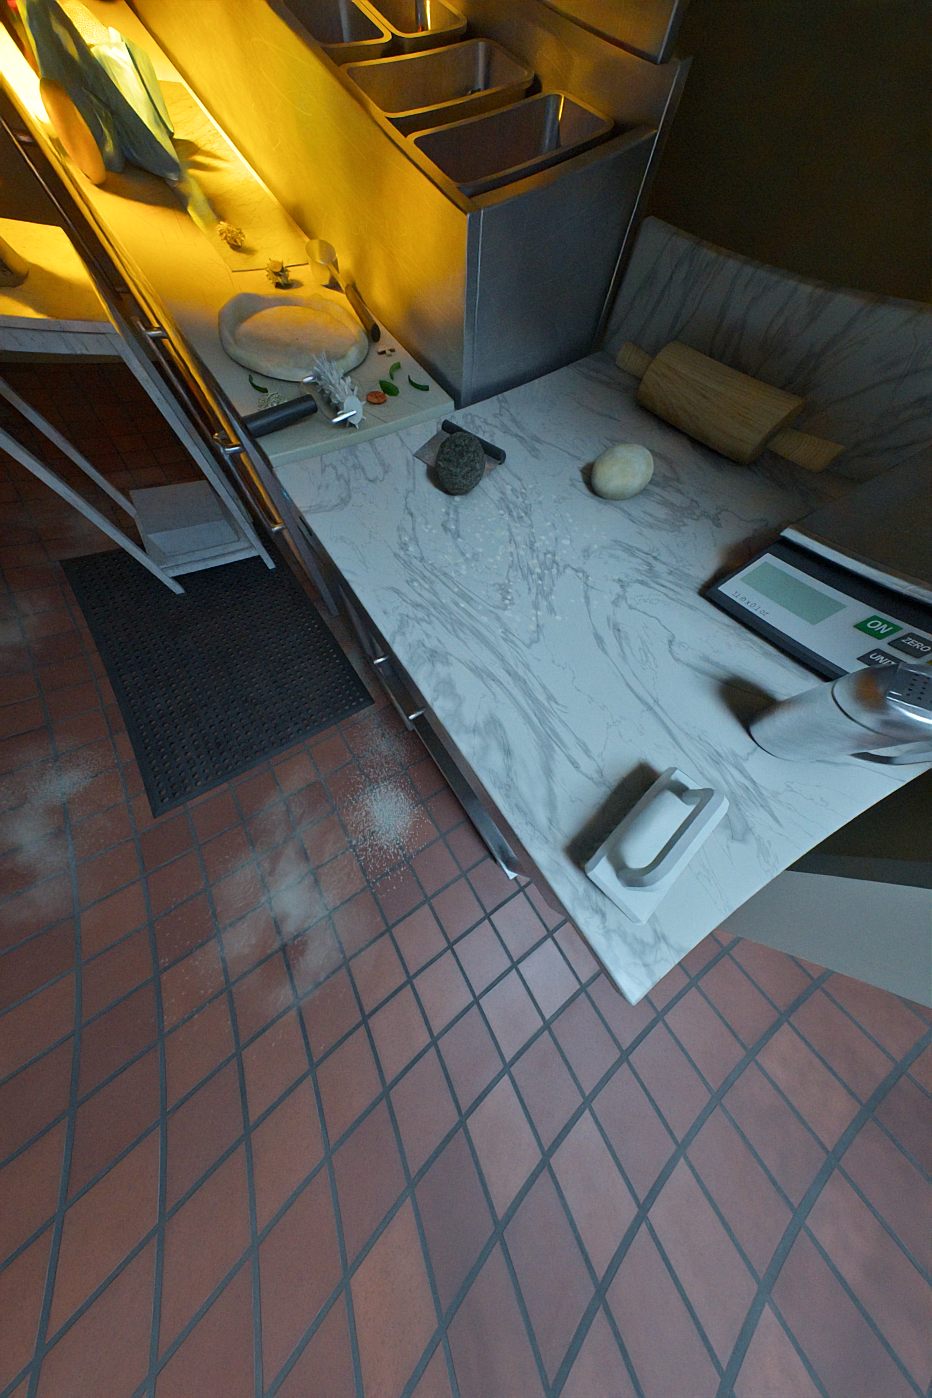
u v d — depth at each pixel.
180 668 1.464
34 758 1.298
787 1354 0.852
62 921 1.091
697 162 0.812
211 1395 0.818
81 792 1.247
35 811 1.222
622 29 0.613
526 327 0.680
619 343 0.745
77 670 1.457
